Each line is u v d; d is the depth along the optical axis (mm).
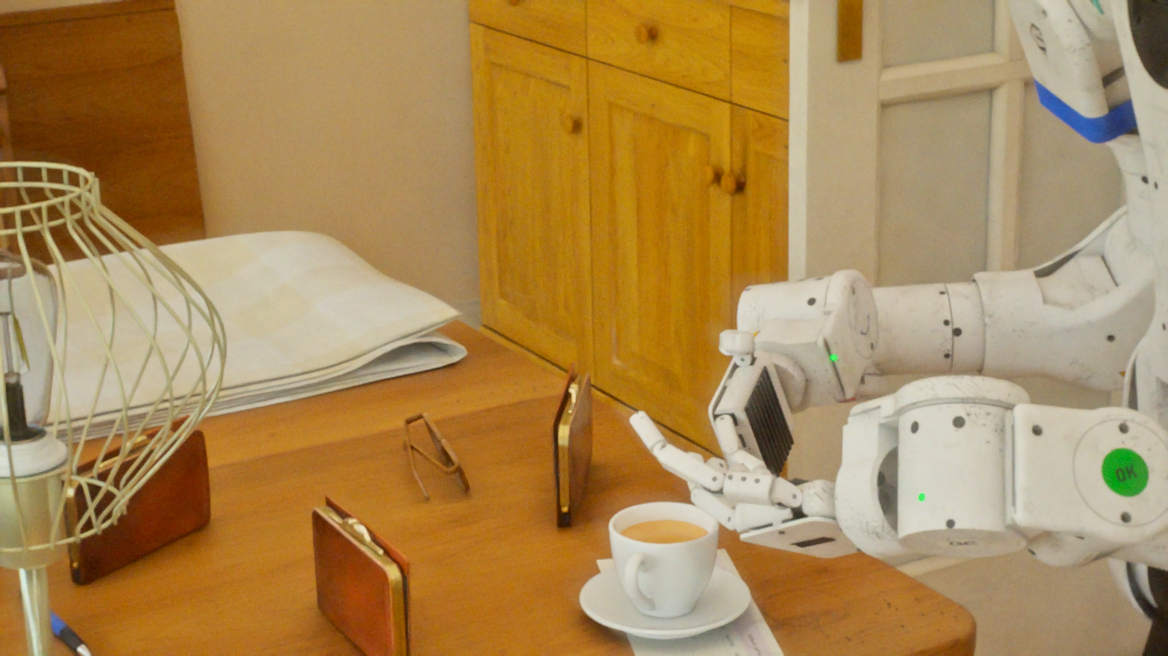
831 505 1380
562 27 3908
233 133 4170
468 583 1638
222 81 4132
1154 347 1620
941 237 2745
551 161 4035
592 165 3898
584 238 3972
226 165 4180
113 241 4008
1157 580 1665
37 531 1312
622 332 3914
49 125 3931
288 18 4166
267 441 1933
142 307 2242
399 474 1850
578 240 3993
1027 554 2941
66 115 3944
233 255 2312
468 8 4350
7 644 1558
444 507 1779
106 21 3962
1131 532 1276
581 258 3995
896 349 1837
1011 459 1287
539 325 4192
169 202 4052
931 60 2662
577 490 1753
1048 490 1274
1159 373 1621
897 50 2635
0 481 1290
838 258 2651
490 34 4160
